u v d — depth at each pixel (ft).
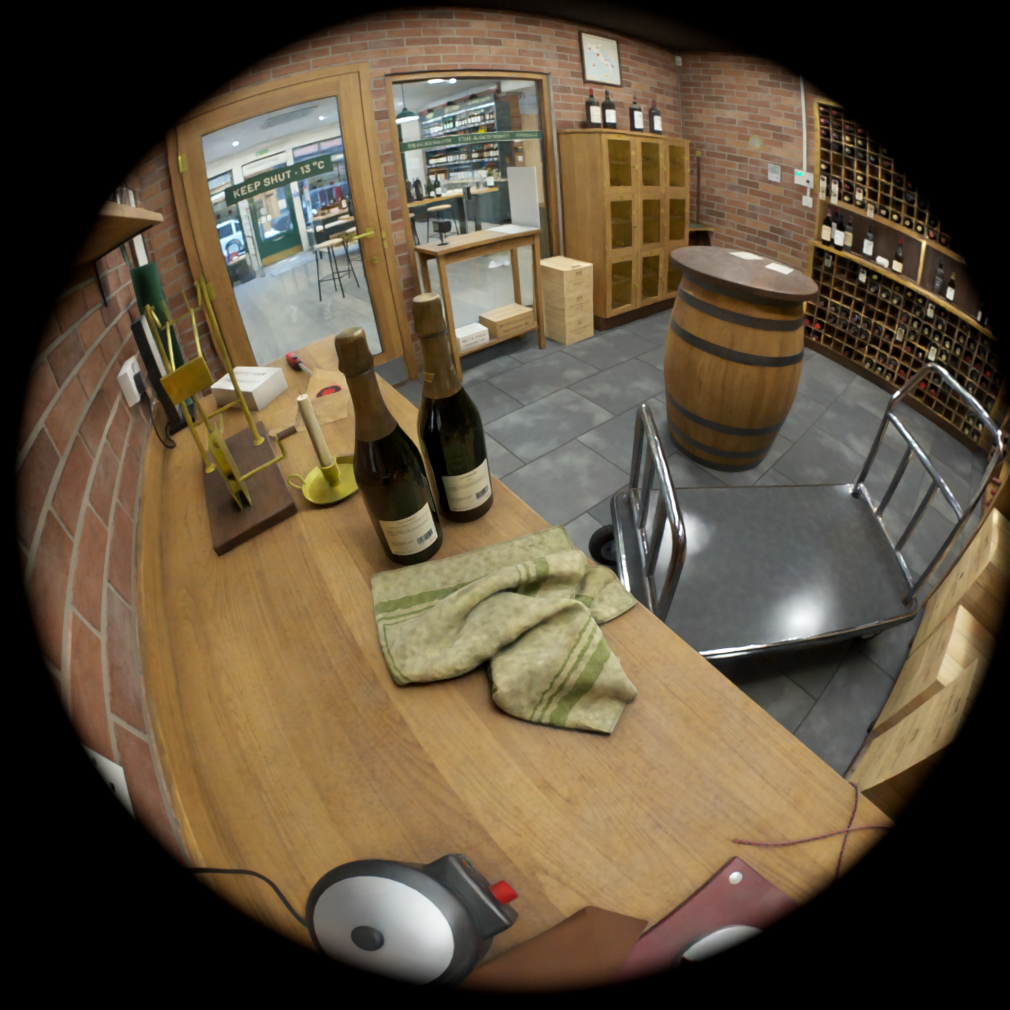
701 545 4.444
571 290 9.227
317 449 2.247
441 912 0.704
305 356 3.909
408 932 0.633
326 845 1.081
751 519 4.624
